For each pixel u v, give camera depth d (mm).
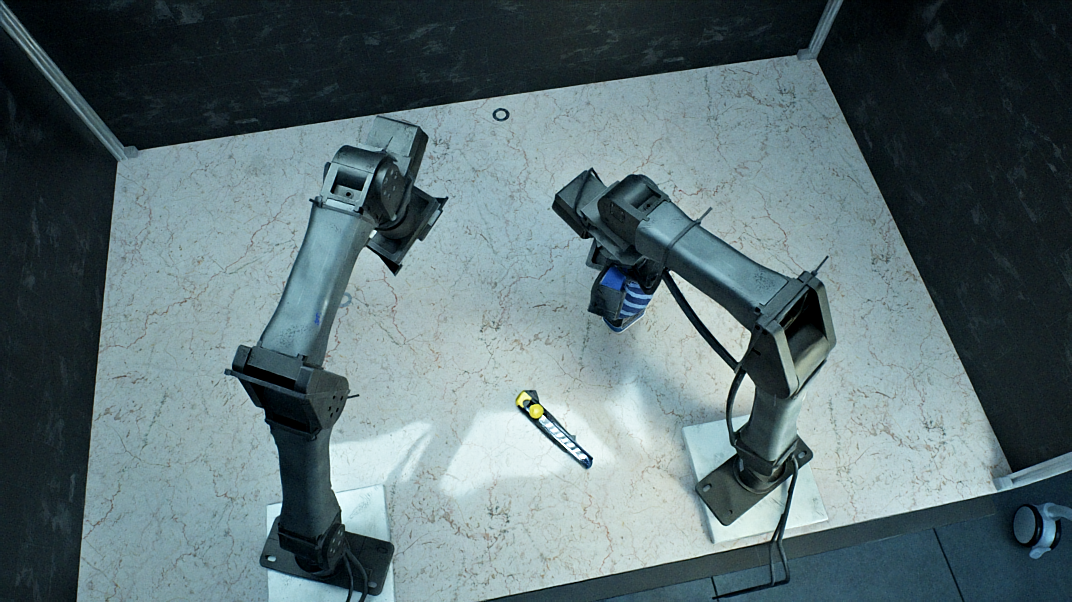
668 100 1454
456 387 1177
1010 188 1023
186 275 1269
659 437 1140
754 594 1735
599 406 1163
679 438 1140
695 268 773
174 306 1241
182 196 1345
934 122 1165
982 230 1095
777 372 749
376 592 1010
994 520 1813
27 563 937
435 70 1358
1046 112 935
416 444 1134
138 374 1185
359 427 1146
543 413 1145
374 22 1230
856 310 1242
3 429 937
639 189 829
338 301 760
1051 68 915
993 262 1083
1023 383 1061
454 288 1259
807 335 765
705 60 1475
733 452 1112
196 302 1245
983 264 1106
